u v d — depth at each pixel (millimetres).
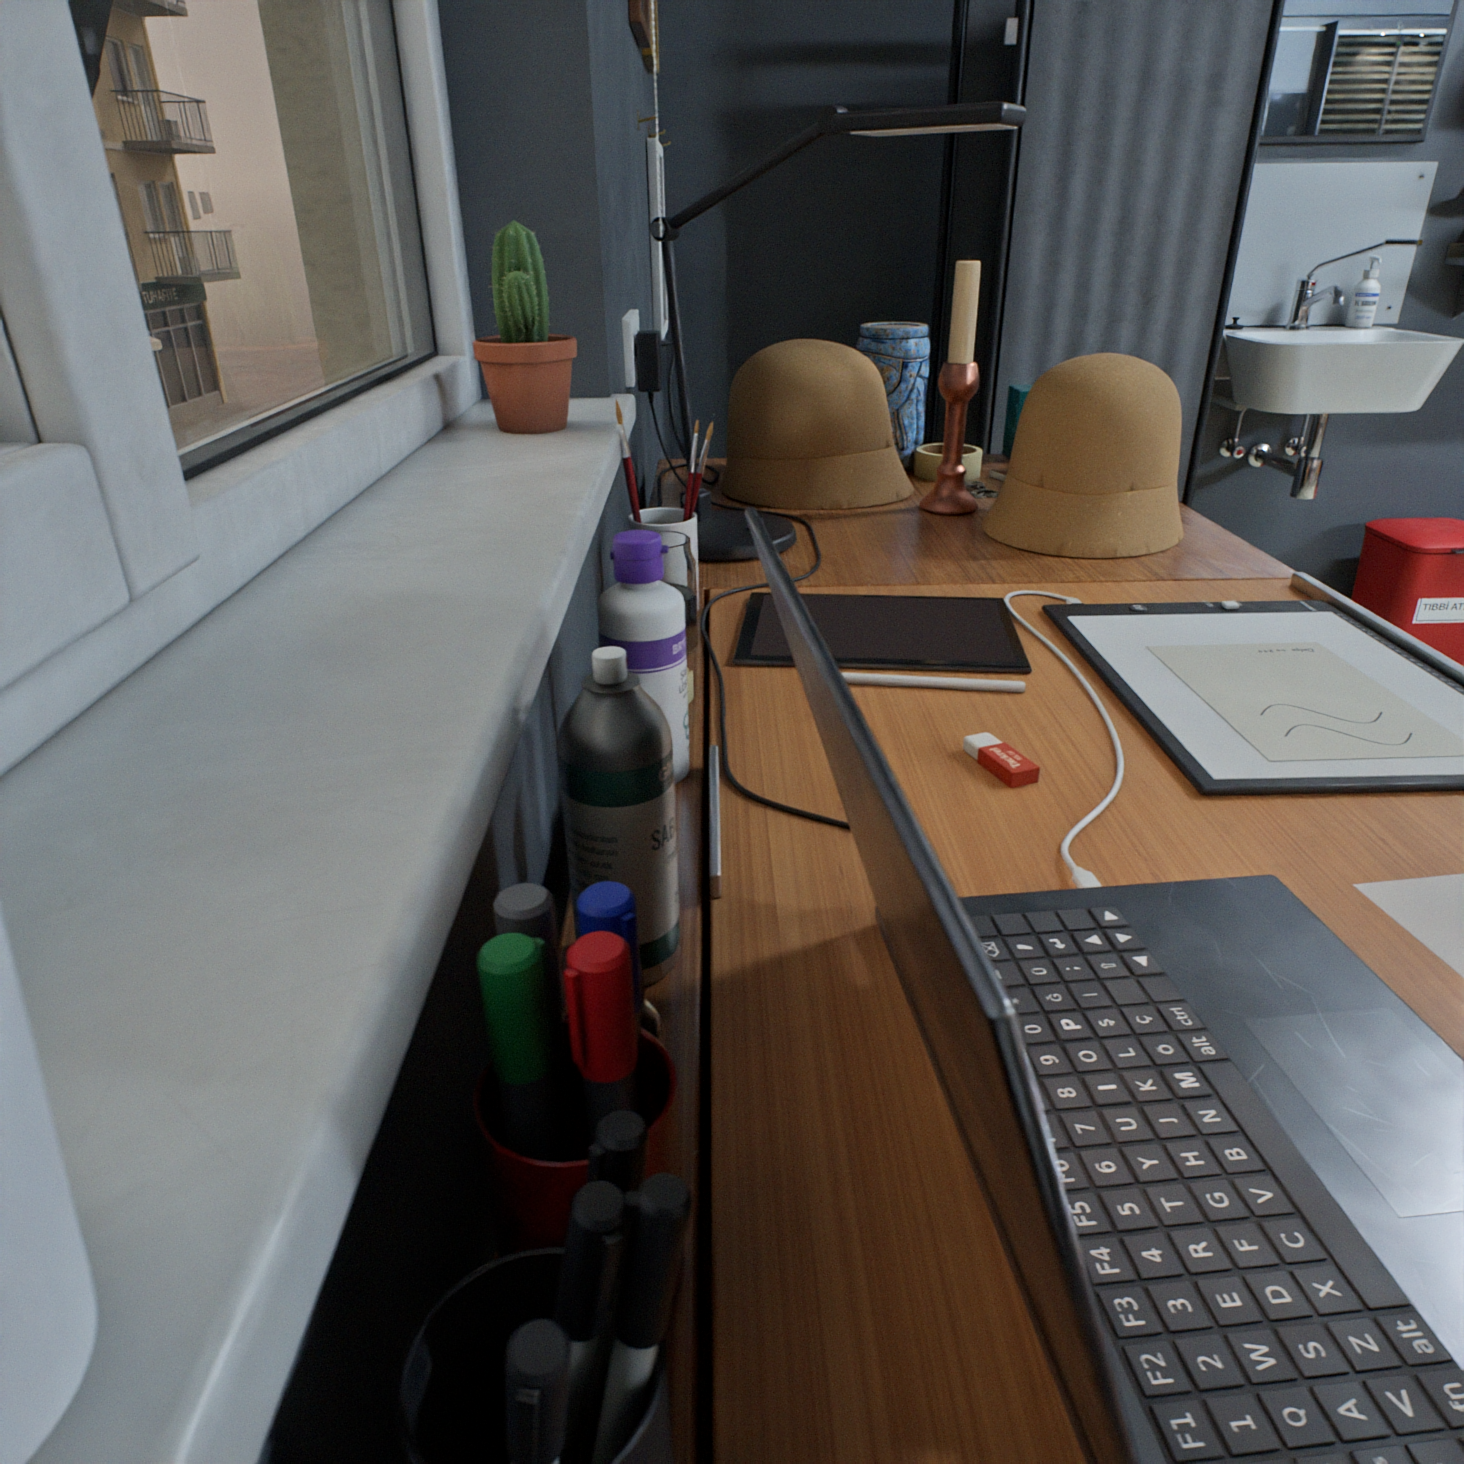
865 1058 467
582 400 1093
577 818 472
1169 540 1176
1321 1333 335
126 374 393
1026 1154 180
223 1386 171
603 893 314
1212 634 911
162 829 323
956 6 2076
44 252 346
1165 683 817
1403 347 2210
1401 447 2689
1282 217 2445
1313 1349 330
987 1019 165
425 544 608
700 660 892
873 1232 387
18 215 338
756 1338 351
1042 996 481
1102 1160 397
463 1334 274
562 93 986
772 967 525
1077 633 919
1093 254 2050
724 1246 382
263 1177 204
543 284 887
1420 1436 307
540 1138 314
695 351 2551
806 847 624
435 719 393
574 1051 298
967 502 1318
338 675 432
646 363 1324
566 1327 241
